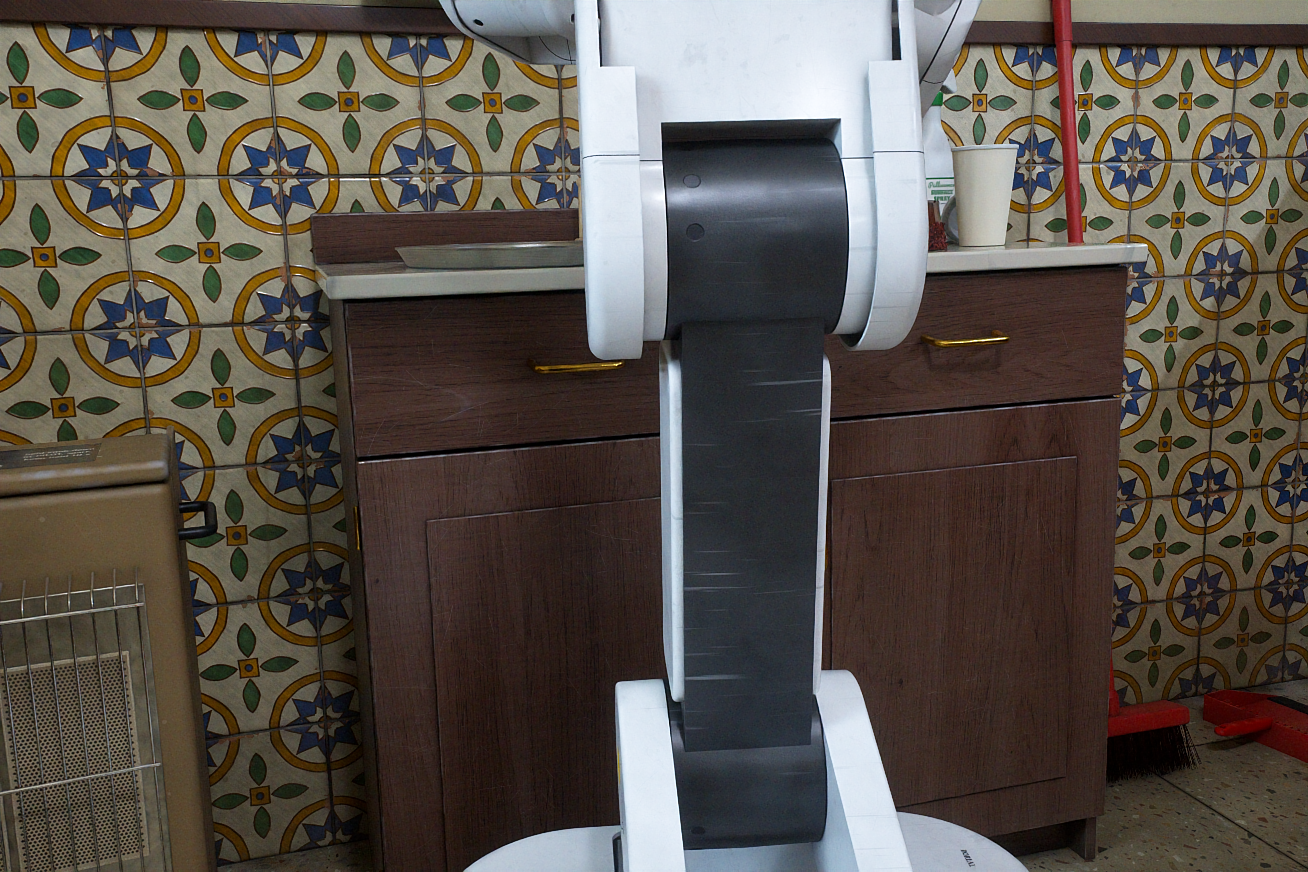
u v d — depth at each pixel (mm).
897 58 798
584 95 740
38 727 1049
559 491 1358
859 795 847
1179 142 2047
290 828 1781
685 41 750
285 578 1716
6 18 1488
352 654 1764
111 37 1536
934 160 1795
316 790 1783
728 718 878
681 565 840
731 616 850
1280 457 2231
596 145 732
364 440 1282
